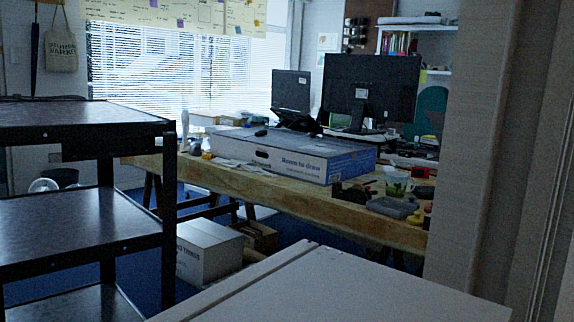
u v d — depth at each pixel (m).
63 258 1.251
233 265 2.525
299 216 1.772
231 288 0.773
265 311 0.708
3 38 3.103
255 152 2.099
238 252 2.537
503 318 0.731
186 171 2.259
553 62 1.042
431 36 4.442
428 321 0.708
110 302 1.869
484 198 1.149
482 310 0.752
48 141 1.163
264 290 0.773
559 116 1.047
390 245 1.499
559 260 1.191
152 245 1.433
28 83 3.279
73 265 1.274
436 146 2.849
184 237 2.448
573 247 1.231
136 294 2.300
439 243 1.201
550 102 1.056
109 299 1.891
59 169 3.534
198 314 0.701
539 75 1.077
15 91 3.224
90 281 2.402
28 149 3.367
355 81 2.654
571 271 1.304
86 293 1.926
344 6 4.988
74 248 1.304
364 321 0.697
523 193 1.134
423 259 2.144
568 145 1.086
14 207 1.606
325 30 5.302
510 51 1.073
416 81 2.438
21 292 2.251
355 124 2.619
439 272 1.212
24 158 3.357
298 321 0.686
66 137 1.190
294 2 5.516
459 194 1.147
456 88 1.118
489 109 1.071
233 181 2.020
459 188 1.145
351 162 2.009
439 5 4.349
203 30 4.236
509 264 1.180
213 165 2.116
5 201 1.662
